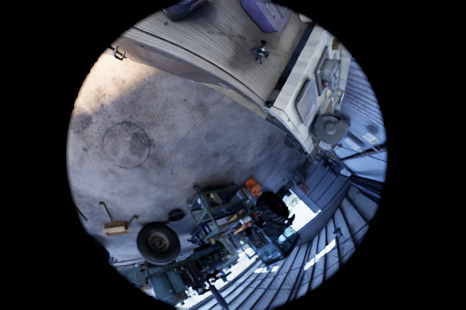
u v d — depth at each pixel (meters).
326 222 6.809
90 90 0.405
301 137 0.574
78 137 0.486
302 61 0.252
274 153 2.999
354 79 0.426
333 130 0.401
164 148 1.216
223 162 1.987
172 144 1.251
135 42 0.097
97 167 0.748
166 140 1.175
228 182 2.519
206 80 0.491
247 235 4.437
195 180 1.867
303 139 0.630
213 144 1.616
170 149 1.273
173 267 1.718
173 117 1.069
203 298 4.528
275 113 0.342
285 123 0.392
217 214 1.980
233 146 1.877
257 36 0.188
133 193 1.257
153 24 0.087
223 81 0.258
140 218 1.625
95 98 0.468
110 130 0.704
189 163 1.576
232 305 3.519
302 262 5.085
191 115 1.175
